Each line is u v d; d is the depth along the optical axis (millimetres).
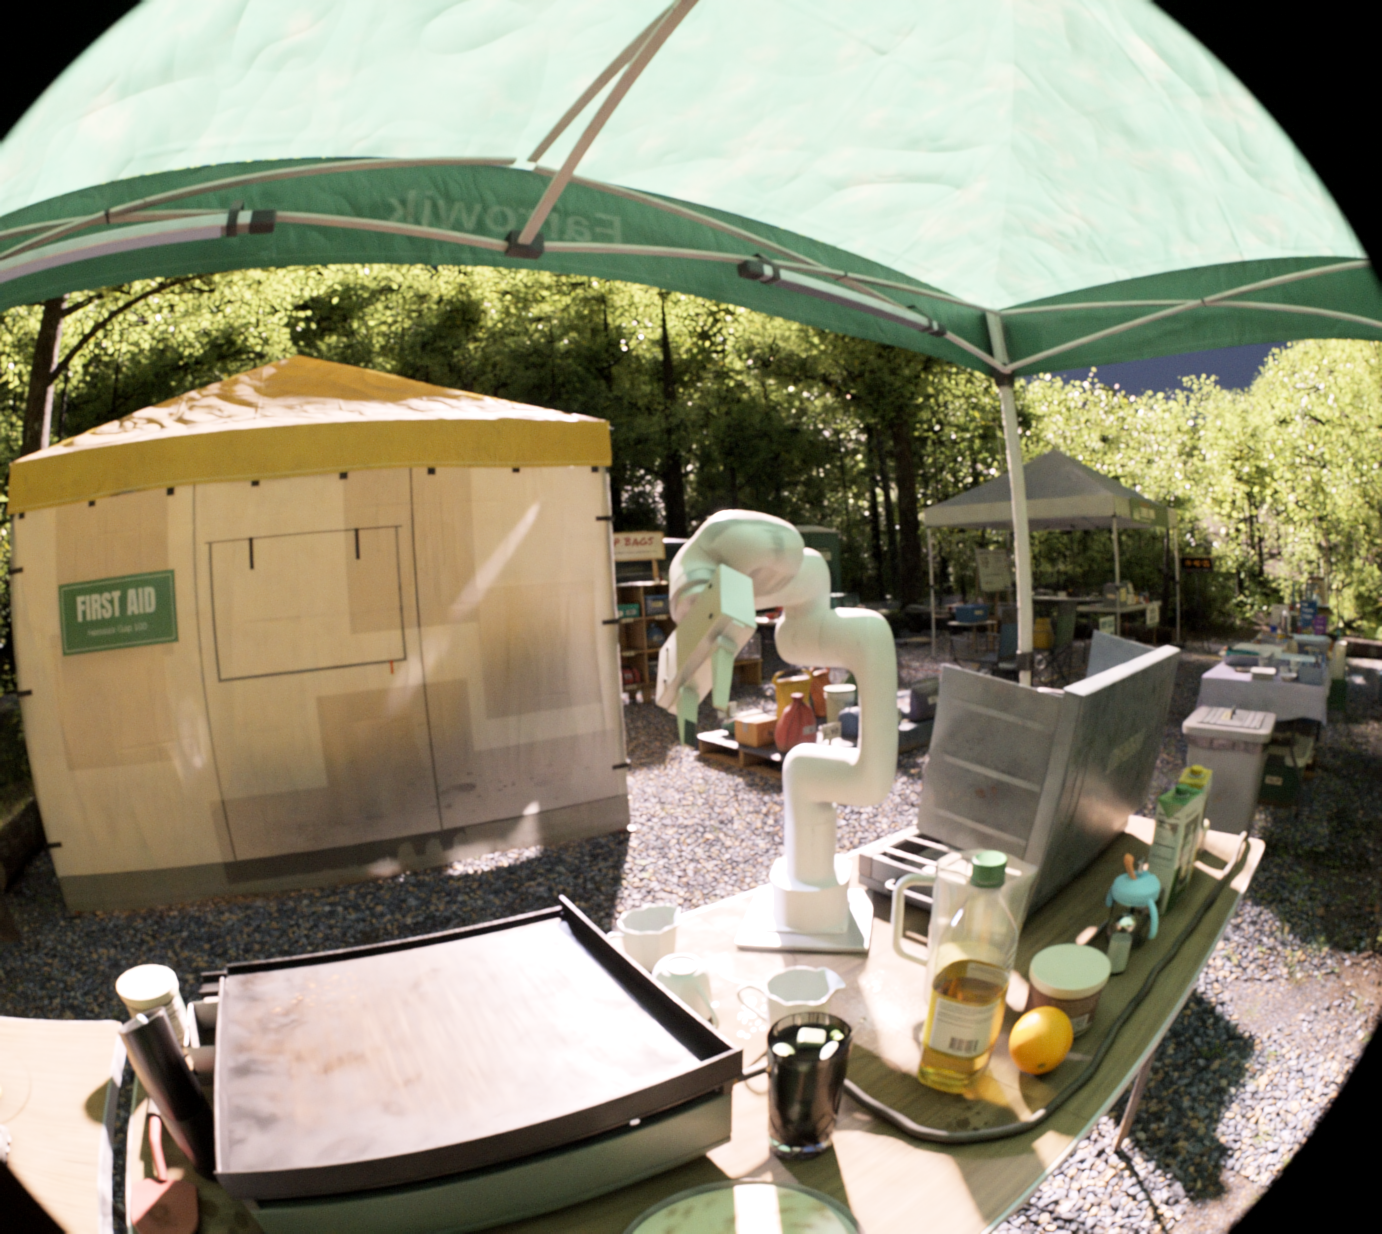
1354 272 616
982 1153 469
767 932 1005
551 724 3364
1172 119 731
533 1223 451
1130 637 7630
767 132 1069
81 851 2203
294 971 693
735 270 1325
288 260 885
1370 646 5257
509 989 691
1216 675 2544
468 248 1045
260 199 837
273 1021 581
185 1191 376
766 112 1015
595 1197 490
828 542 14850
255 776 2651
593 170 1111
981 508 8365
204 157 746
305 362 3822
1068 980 610
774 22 795
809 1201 450
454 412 3239
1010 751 859
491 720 3207
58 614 2139
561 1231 442
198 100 618
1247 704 2343
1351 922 1205
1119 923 705
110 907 2270
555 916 875
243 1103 436
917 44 851
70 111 444
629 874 3063
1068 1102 499
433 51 733
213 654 2531
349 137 856
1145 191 1003
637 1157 489
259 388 3330
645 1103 482
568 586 3370
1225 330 1120
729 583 700
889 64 904
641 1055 567
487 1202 422
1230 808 2073
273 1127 414
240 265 842
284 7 522
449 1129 453
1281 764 2350
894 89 970
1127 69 686
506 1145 424
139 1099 502
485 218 1049
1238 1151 675
